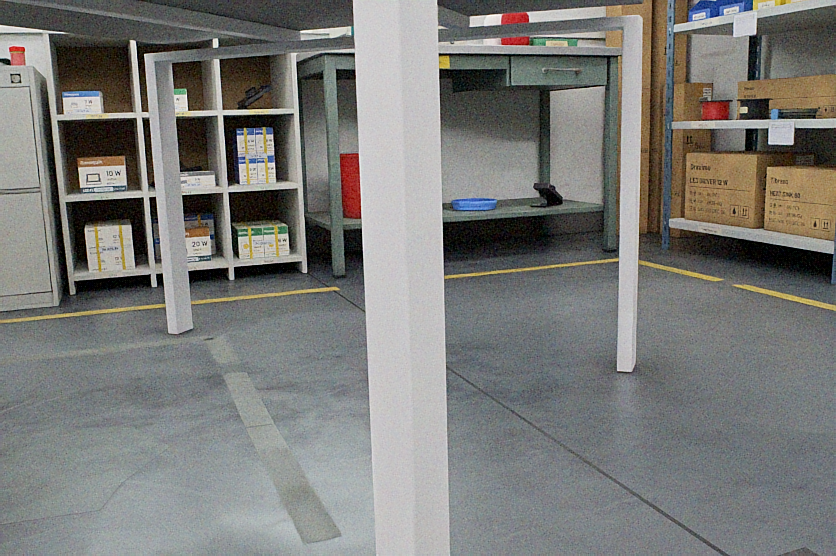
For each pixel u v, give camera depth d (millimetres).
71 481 1171
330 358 1781
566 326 2001
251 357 1806
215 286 2663
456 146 3435
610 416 1377
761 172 2765
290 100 2795
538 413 1403
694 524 995
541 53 2855
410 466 508
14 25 1536
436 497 551
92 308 2374
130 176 2966
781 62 3097
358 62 469
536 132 3562
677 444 1247
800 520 993
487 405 1452
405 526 518
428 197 510
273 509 1072
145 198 2630
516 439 1290
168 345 1929
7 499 1115
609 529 992
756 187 2767
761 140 3239
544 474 1156
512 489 1112
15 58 2362
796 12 2458
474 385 1565
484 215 2950
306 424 1383
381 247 486
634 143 1525
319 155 3227
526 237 3607
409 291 488
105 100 2889
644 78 3473
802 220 2581
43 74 2814
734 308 2136
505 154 3525
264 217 3174
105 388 1609
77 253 2944
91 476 1188
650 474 1144
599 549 945
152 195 2639
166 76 1943
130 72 2786
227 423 1397
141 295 2548
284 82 2860
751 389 1489
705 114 2989
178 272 2023
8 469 1218
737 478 1120
